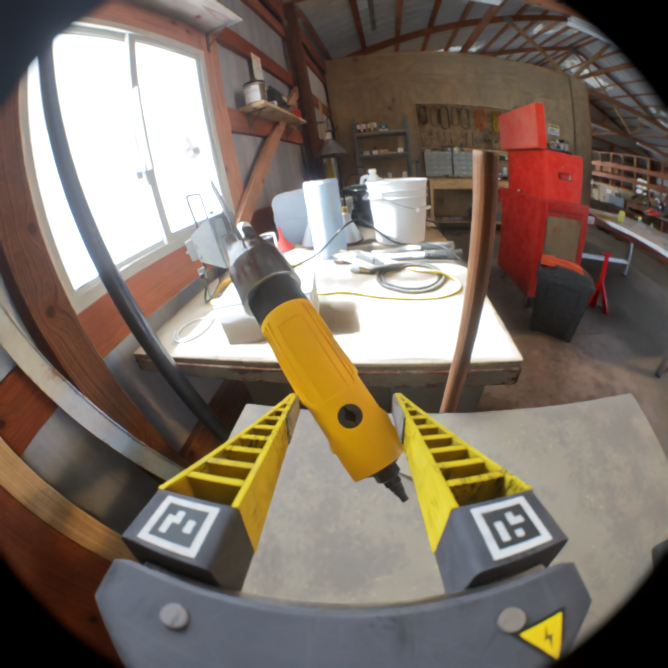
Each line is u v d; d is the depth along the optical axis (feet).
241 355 1.664
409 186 2.668
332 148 5.933
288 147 5.870
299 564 0.704
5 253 0.606
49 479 1.007
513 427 1.021
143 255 2.187
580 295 3.668
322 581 0.642
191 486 0.233
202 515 0.175
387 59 8.070
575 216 3.911
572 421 0.922
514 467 0.857
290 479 1.029
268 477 0.288
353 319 1.828
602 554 0.366
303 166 7.055
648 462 0.523
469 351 0.955
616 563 0.294
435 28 7.149
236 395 3.760
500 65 6.681
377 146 11.039
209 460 0.265
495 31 7.275
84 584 0.637
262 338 1.765
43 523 0.641
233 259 0.606
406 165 11.326
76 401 1.030
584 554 0.415
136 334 1.387
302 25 5.682
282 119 4.627
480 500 0.220
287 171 5.902
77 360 1.147
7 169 0.459
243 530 0.192
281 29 4.192
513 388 3.782
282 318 0.519
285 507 0.916
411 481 0.939
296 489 0.985
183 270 2.711
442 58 7.398
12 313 0.907
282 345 0.508
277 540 0.792
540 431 0.951
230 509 0.190
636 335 3.751
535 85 6.658
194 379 3.041
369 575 0.643
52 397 0.886
